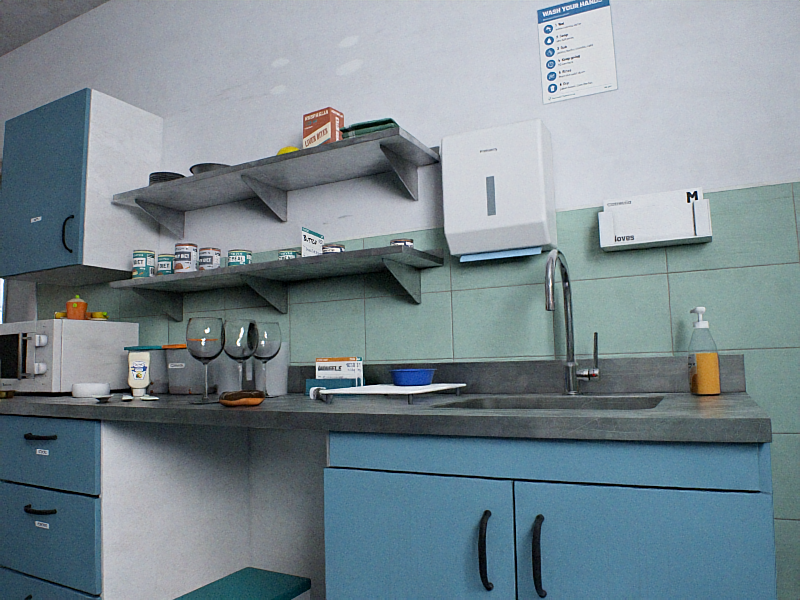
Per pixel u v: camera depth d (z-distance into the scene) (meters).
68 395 2.052
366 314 1.893
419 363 1.767
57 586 1.570
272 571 1.796
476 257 1.654
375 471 1.147
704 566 0.870
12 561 1.674
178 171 2.349
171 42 2.440
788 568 1.316
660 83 1.536
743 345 1.401
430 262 1.717
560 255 1.434
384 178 1.903
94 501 1.516
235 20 2.275
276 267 1.735
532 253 1.579
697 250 1.465
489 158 1.603
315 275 1.914
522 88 1.712
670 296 1.486
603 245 1.491
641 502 0.920
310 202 2.031
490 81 1.760
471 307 1.732
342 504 1.169
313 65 2.076
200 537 1.814
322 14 2.077
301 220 2.042
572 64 1.647
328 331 1.954
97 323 2.156
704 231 1.385
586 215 1.600
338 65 2.025
